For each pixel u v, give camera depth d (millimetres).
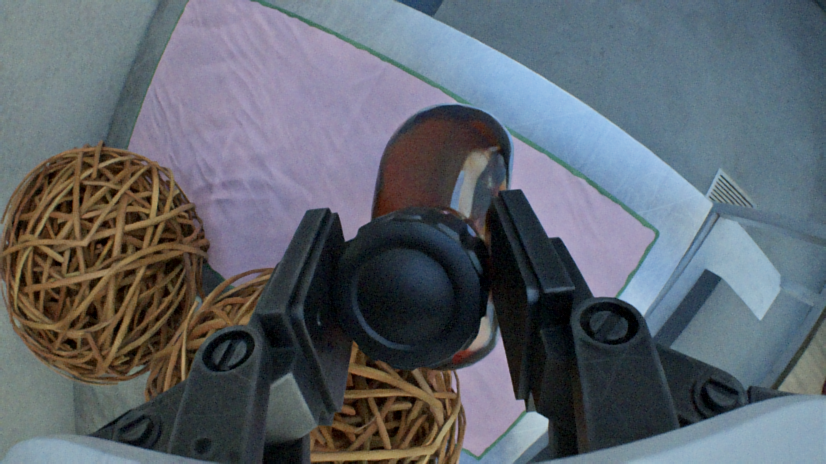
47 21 219
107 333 195
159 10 328
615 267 261
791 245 863
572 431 58
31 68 231
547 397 60
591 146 254
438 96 275
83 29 266
